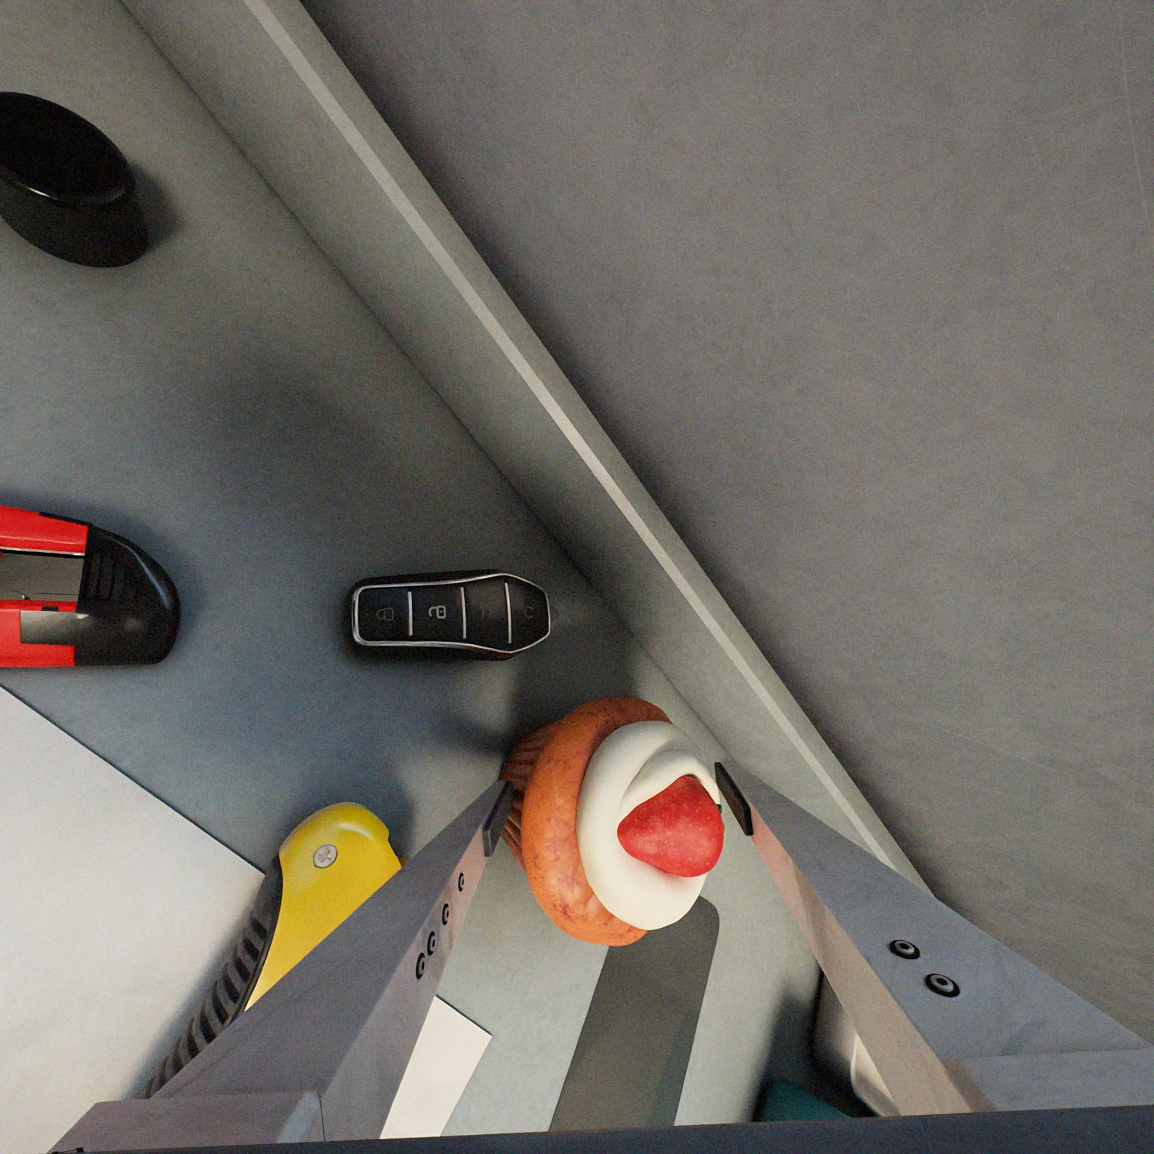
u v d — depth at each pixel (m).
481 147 0.140
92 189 0.121
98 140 0.123
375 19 0.133
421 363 0.183
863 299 0.115
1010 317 0.103
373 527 0.166
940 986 0.060
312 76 0.132
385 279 0.165
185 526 0.135
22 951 0.103
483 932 0.163
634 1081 0.185
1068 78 0.081
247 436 0.148
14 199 0.116
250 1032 0.065
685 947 0.213
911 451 0.131
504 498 0.202
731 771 0.142
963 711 0.180
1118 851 0.183
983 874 0.239
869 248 0.109
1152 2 0.073
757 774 0.251
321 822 0.119
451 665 0.174
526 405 0.167
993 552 0.137
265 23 0.128
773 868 0.106
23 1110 0.099
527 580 0.186
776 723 0.212
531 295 0.163
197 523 0.137
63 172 0.118
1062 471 0.116
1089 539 0.122
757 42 0.097
